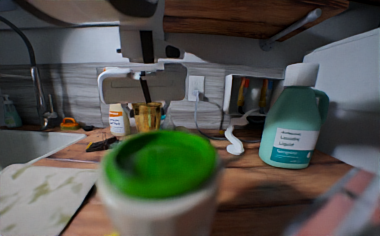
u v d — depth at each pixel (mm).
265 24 366
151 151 86
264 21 350
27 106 519
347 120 297
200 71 502
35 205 140
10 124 476
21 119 534
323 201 58
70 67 483
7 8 483
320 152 331
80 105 524
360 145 268
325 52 353
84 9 111
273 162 265
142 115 295
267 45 480
